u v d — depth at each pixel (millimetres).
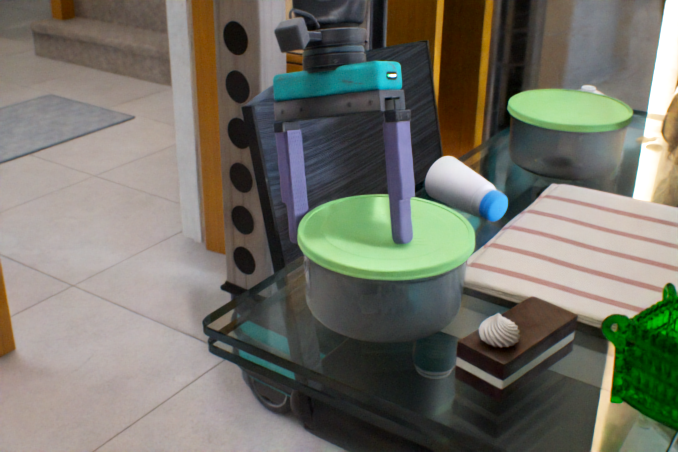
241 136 1707
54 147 3477
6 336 2101
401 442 1139
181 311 2326
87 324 2259
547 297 911
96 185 3121
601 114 1229
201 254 2635
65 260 2586
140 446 1821
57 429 1868
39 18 5733
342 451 1816
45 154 3403
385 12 1902
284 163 890
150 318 2293
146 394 1987
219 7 1628
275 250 1130
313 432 1216
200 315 2308
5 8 6020
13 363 2092
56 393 1985
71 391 1993
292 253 1172
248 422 1899
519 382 769
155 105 4012
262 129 1097
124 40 4368
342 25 826
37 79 4385
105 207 2945
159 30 4525
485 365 755
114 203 2976
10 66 4608
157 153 3431
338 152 1299
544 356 790
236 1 1597
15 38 5199
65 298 2380
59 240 2708
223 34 1645
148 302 2367
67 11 4790
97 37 4460
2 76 4427
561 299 907
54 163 3315
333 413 1194
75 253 2628
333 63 823
